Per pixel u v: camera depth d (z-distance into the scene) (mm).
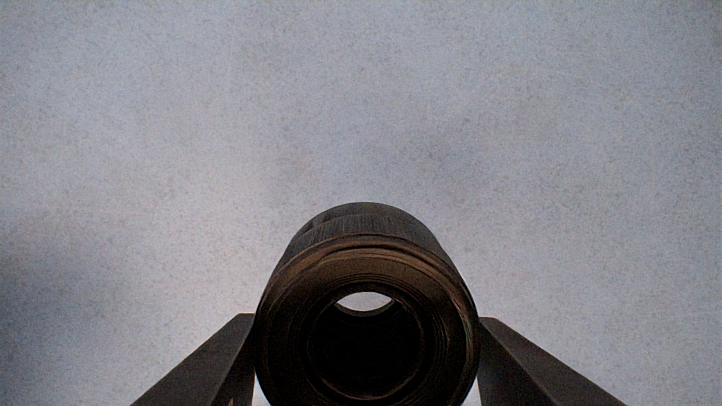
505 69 371
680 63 378
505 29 369
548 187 380
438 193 375
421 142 372
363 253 149
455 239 379
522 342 152
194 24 357
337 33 363
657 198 385
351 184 371
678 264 390
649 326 392
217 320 373
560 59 373
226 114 363
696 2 376
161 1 354
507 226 380
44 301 365
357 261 154
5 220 359
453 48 368
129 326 370
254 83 362
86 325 368
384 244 153
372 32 364
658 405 398
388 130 370
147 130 360
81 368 370
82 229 363
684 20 376
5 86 353
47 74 354
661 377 396
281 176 368
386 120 369
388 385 169
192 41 357
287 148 367
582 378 127
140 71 357
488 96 372
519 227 381
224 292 372
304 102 365
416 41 366
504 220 380
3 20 349
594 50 374
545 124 376
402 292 161
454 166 375
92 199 362
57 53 353
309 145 367
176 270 369
